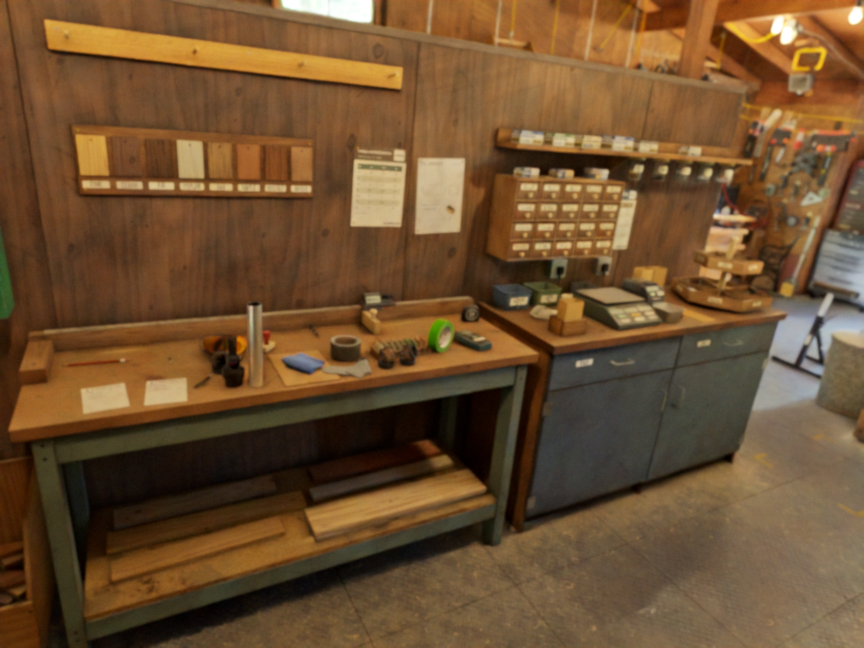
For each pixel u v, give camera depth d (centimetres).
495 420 252.8
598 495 270.9
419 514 214.8
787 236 699.1
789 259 697.0
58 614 188.0
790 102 681.5
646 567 231.5
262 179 192.5
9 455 185.7
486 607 205.4
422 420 264.2
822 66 616.8
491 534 233.9
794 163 681.1
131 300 187.2
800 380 436.4
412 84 207.2
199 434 158.1
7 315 161.3
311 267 212.8
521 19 531.8
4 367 176.5
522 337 229.4
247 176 189.1
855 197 646.6
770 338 283.8
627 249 290.0
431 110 214.1
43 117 160.0
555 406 224.5
